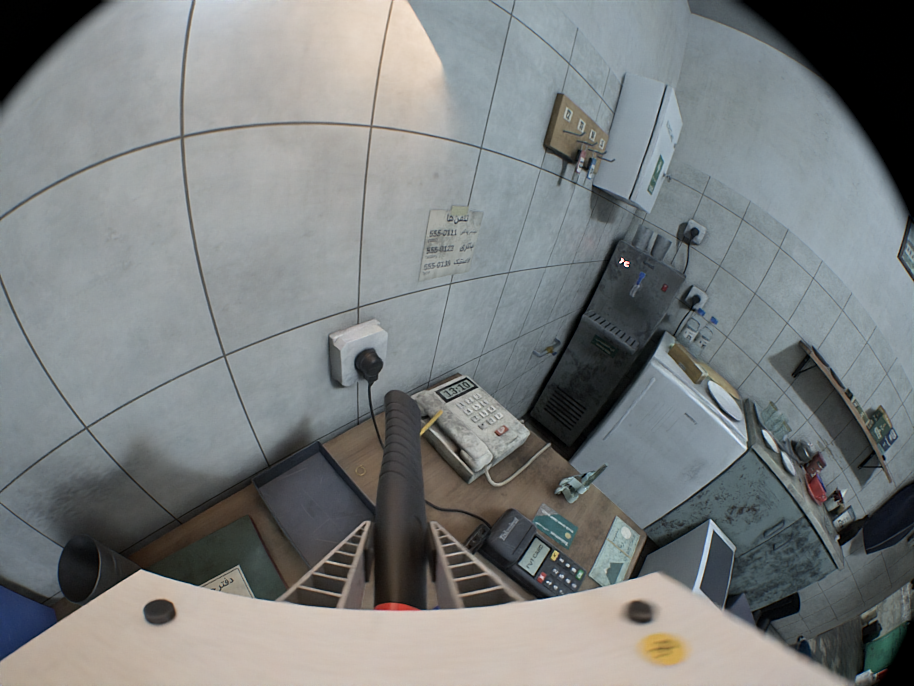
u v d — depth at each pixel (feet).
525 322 2.897
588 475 1.711
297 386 1.433
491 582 0.287
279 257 0.938
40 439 0.524
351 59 0.508
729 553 2.597
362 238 1.123
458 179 1.189
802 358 1.979
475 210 1.412
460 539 1.513
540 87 0.937
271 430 1.487
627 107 1.252
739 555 2.651
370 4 0.334
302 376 1.415
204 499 1.396
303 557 1.304
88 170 0.276
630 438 3.349
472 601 0.255
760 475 2.242
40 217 0.232
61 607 0.673
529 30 0.592
